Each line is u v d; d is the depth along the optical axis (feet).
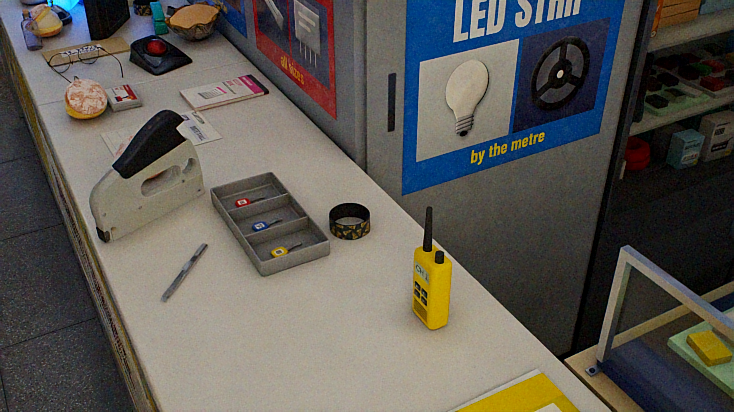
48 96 5.559
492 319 3.578
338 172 4.670
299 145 4.948
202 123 5.194
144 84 5.722
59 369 7.502
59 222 9.572
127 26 6.708
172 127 4.103
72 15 6.940
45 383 7.351
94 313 8.173
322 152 4.872
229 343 3.454
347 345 3.440
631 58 5.641
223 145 4.952
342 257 3.973
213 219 4.262
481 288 3.763
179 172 4.288
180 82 5.748
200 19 6.235
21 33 6.581
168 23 6.311
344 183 4.566
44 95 5.573
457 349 3.417
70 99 5.100
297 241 4.067
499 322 3.561
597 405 3.147
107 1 6.389
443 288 3.384
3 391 7.270
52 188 9.009
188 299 3.704
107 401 7.162
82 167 4.731
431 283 3.358
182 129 5.124
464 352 3.401
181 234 4.146
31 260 8.937
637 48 5.562
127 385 6.382
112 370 7.488
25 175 10.502
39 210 9.794
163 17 6.484
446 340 3.464
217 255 3.991
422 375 3.288
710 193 7.066
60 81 5.771
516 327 3.533
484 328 3.528
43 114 5.324
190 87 5.675
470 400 3.160
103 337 7.870
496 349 3.416
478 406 3.119
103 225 4.000
